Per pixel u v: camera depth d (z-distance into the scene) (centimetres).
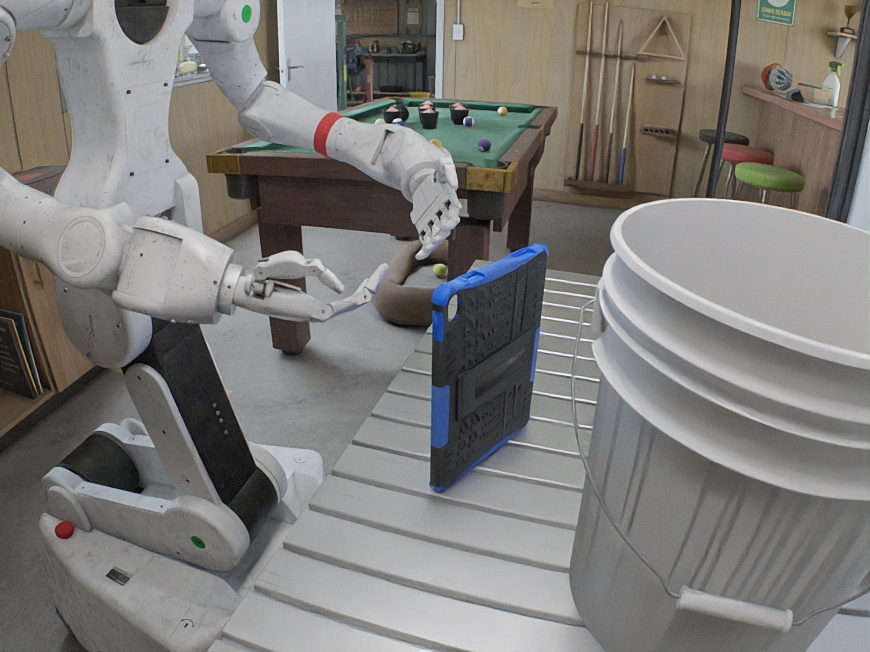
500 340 63.9
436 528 61.2
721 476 32.6
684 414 33.6
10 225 55.4
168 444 86.7
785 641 37.4
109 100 61.9
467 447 66.5
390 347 239.8
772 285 52.2
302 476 117.4
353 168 172.1
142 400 83.7
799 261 49.9
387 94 1081.7
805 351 26.2
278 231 205.1
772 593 34.3
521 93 410.7
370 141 97.1
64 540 95.9
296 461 121.0
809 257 49.2
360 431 76.0
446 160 78.5
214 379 91.4
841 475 28.5
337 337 246.5
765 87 358.4
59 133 213.7
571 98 402.6
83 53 57.9
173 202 79.2
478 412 65.4
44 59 195.6
